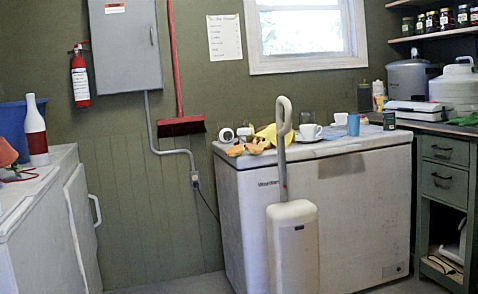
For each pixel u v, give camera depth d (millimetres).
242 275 1776
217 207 2286
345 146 1712
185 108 2161
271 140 1691
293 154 1669
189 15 2098
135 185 2140
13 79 1892
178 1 2072
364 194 1804
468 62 2058
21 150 1460
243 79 2229
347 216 1793
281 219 1449
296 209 1475
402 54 2504
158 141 2146
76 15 1937
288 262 1481
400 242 1909
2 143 1117
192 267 2293
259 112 2280
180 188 2212
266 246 1697
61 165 1526
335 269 1817
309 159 1727
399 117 1960
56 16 1910
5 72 1876
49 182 1165
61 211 1289
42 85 1937
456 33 1902
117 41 1924
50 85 1948
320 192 1735
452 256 1832
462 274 1719
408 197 1883
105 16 1891
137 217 2168
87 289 1529
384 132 1871
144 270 2215
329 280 1817
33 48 1900
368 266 1872
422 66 2104
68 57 1955
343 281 1841
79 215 1631
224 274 2290
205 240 2293
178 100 2099
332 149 1681
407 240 1921
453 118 1642
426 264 1904
